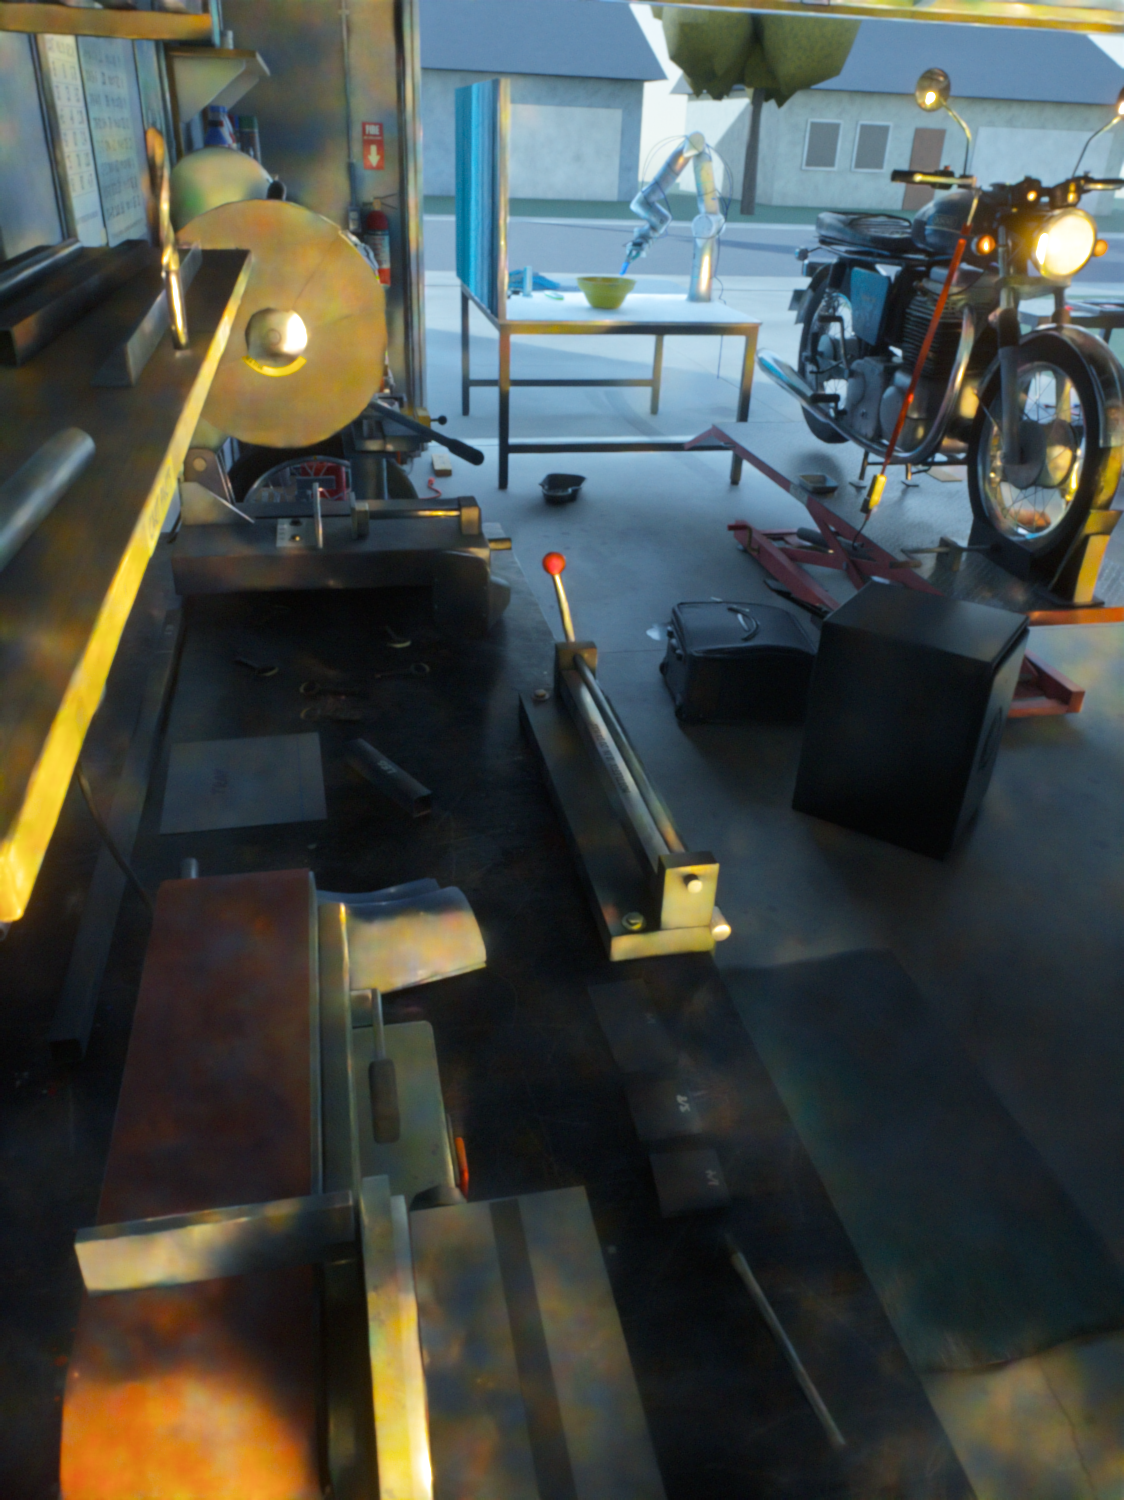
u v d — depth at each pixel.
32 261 1.064
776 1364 0.681
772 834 2.832
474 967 0.989
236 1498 0.452
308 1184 0.541
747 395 5.478
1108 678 3.757
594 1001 0.952
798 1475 0.625
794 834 2.836
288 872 0.770
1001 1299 1.701
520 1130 0.834
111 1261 0.471
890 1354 0.690
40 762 0.280
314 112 5.165
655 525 5.054
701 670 3.249
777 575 4.396
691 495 5.502
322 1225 0.487
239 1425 0.451
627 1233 0.759
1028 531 3.295
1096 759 3.249
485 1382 0.512
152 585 1.775
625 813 1.107
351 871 1.115
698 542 4.864
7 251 1.395
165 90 3.016
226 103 4.180
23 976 0.962
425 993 0.962
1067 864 2.762
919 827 2.740
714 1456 0.632
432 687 1.489
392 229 5.476
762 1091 0.877
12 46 1.489
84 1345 0.466
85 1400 0.449
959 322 3.398
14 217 1.439
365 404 1.806
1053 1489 1.467
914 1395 0.668
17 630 0.349
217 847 1.143
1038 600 3.043
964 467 6.191
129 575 0.415
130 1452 0.441
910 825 2.752
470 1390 0.508
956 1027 2.234
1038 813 2.970
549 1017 0.941
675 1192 0.782
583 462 5.980
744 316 5.443
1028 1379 1.598
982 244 3.018
